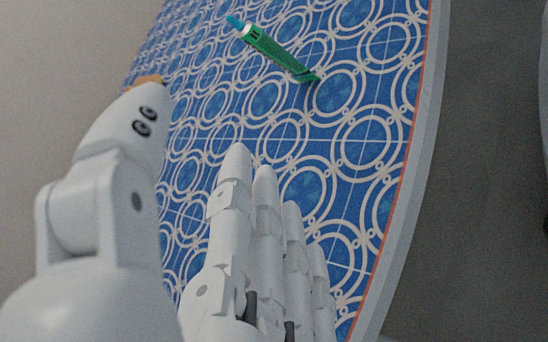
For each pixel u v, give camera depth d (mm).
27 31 968
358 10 412
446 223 965
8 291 965
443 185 1021
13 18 940
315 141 387
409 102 311
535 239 717
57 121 1041
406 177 292
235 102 540
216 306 90
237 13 664
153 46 978
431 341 840
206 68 662
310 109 413
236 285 103
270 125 457
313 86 424
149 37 1052
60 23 1022
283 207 180
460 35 1140
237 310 97
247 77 543
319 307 144
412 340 887
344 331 270
